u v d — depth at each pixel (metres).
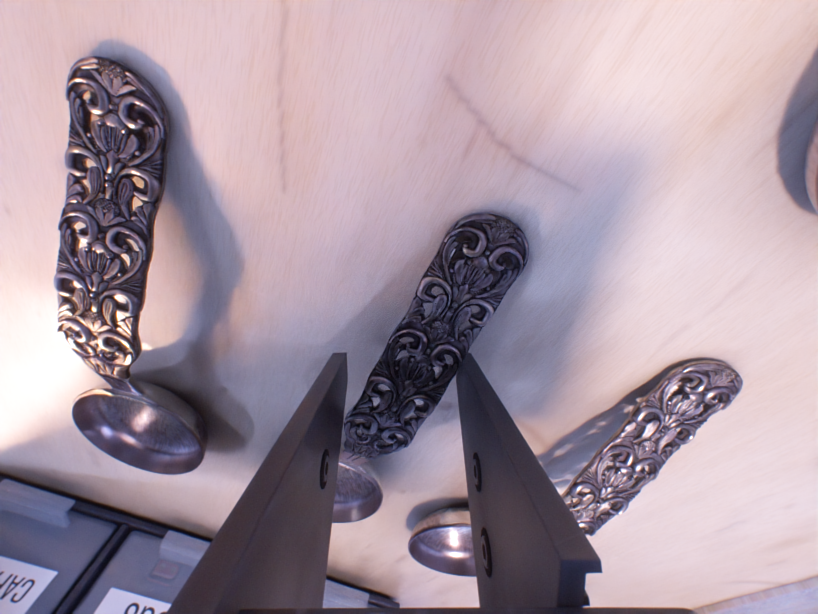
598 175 0.078
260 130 0.082
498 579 0.062
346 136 0.080
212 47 0.074
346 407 0.137
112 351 0.102
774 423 0.112
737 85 0.066
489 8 0.065
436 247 0.093
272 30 0.071
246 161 0.087
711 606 0.189
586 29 0.065
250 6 0.069
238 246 0.101
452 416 0.131
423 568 0.215
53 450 0.191
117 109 0.081
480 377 0.089
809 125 0.068
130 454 0.162
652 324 0.098
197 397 0.146
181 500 0.206
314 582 0.069
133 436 0.164
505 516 0.058
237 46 0.073
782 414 0.109
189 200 0.095
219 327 0.121
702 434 0.119
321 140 0.082
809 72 0.064
